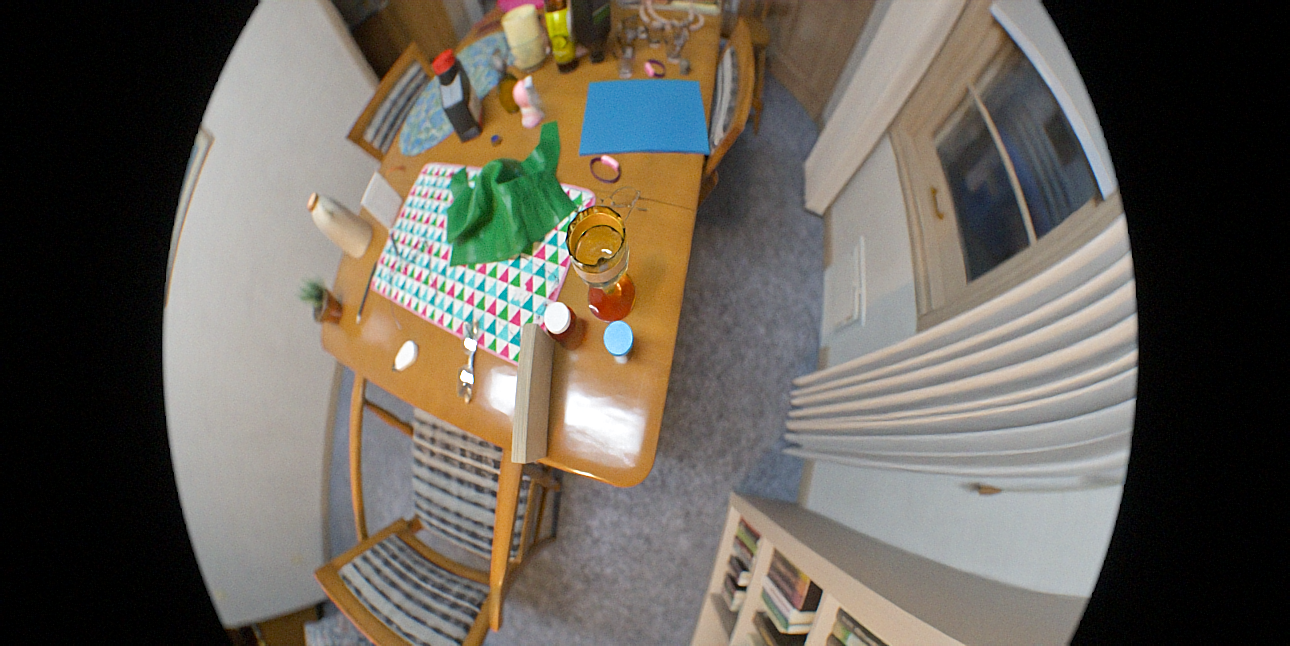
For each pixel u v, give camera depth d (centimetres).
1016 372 23.0
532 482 78.2
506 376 51.7
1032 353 20.6
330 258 102.0
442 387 51.1
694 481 119.0
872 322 91.4
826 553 49.7
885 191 86.9
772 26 138.2
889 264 83.7
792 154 151.5
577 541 113.6
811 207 136.6
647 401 51.2
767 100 160.8
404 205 59.2
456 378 51.5
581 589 109.3
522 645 101.9
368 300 54.6
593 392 51.4
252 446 47.2
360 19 91.5
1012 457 22.6
